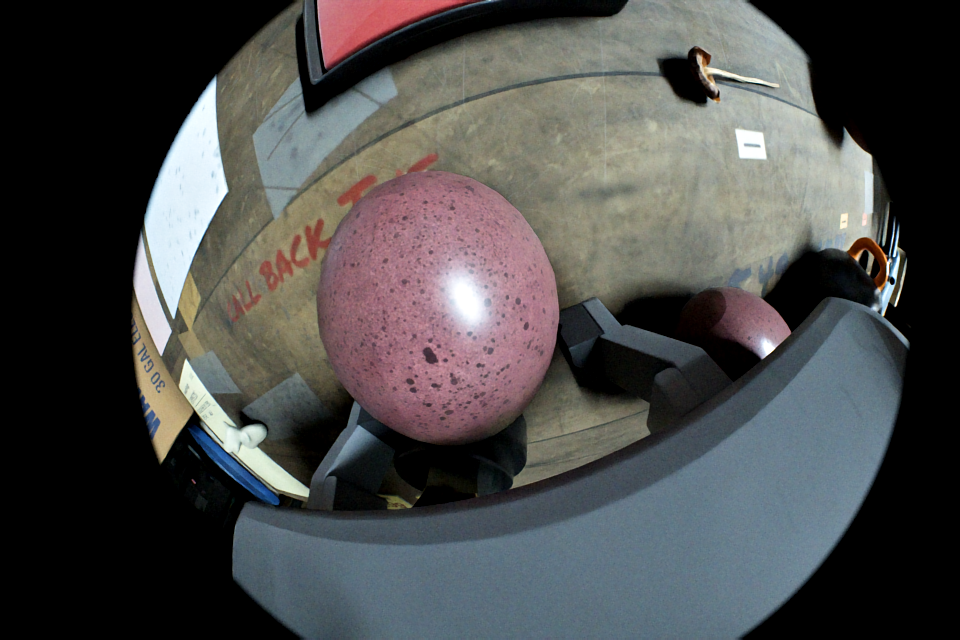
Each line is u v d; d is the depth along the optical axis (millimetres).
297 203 68
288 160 59
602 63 53
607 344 58
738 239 86
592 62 53
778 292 101
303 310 91
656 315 103
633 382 59
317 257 81
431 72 53
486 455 94
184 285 69
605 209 81
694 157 69
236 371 110
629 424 142
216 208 56
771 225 81
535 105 62
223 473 1788
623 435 148
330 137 59
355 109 55
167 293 65
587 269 91
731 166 69
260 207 65
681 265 92
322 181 66
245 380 114
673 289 97
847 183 56
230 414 141
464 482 98
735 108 55
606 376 68
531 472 164
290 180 63
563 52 52
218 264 71
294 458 170
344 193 70
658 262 91
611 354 59
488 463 92
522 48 51
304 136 56
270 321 92
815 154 55
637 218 82
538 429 137
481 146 68
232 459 219
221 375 112
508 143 68
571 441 146
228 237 66
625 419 139
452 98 59
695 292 99
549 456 154
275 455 174
